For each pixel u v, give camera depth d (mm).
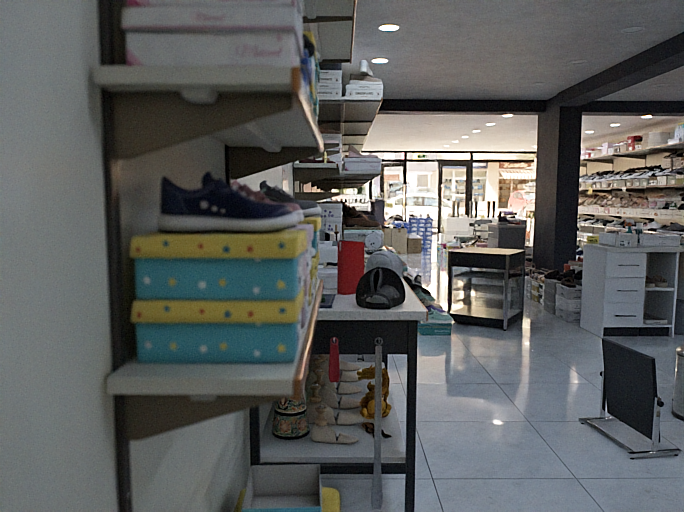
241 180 1797
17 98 551
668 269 4734
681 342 4526
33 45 579
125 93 744
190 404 797
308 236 1039
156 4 747
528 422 2901
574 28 4131
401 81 6048
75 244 674
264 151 1549
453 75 5741
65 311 650
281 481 1597
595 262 4791
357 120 5691
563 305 5350
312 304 1251
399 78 5897
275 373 757
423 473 2361
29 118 573
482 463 2450
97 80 695
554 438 2706
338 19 2438
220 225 824
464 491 2214
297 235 796
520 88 6397
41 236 597
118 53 802
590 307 4885
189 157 1181
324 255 2984
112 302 771
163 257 779
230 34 751
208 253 777
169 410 798
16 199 551
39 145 592
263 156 1551
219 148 1471
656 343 4495
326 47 2940
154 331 792
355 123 5923
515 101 7134
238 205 826
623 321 4650
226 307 785
